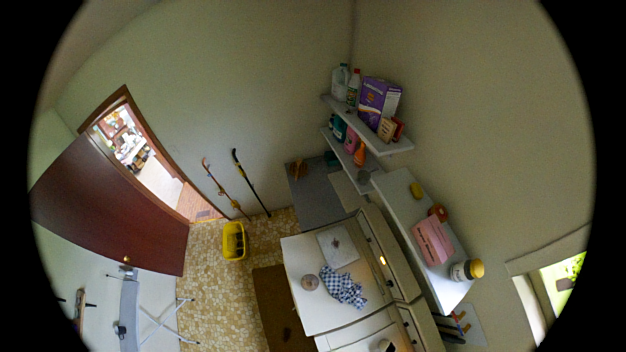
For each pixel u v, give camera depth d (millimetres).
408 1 246
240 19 451
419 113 486
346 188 1185
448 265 310
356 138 845
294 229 1833
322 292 661
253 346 765
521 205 129
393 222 838
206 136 918
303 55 732
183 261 1331
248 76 732
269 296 1221
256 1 397
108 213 463
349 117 715
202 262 1402
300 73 823
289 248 858
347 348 396
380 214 824
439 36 241
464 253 319
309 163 1396
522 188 128
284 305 1157
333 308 588
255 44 596
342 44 719
